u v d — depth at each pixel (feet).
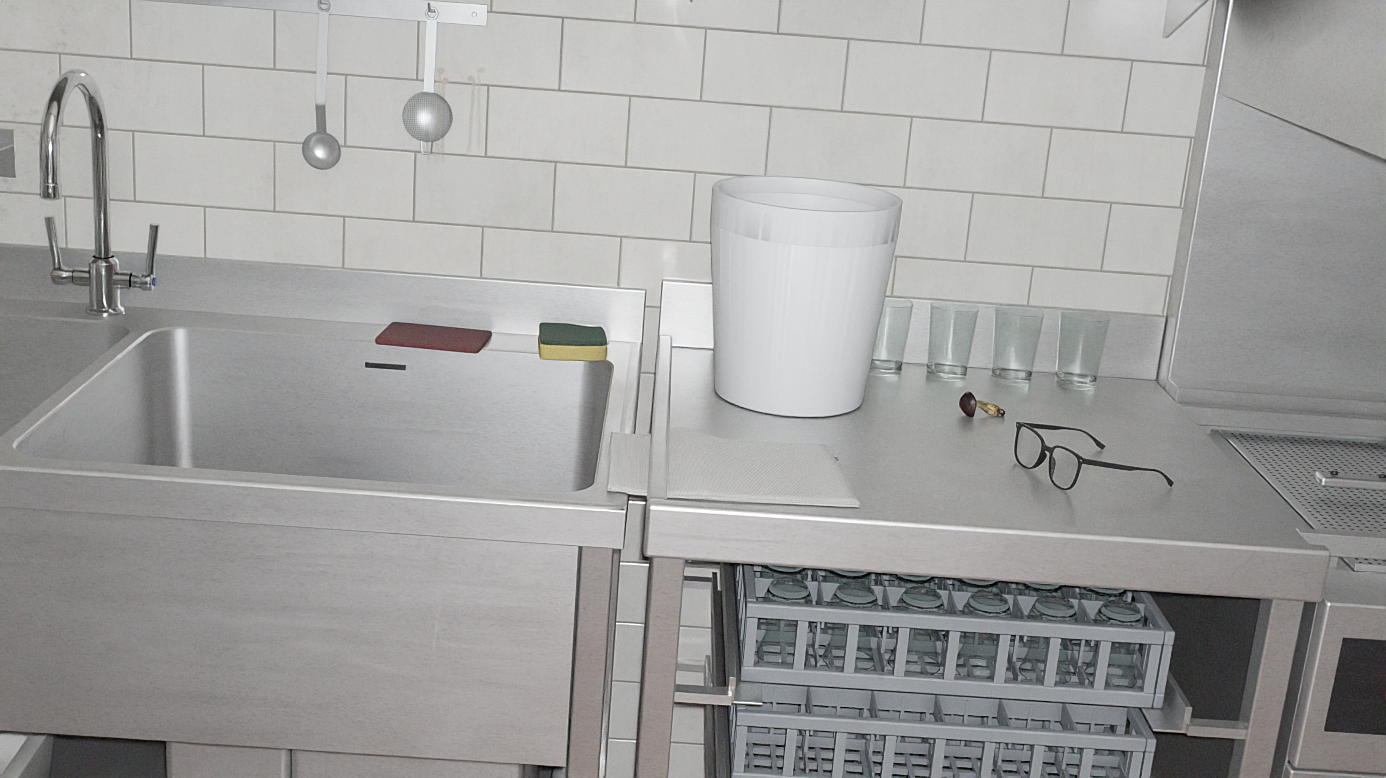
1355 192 7.719
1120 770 6.778
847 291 6.956
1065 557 5.912
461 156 7.857
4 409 7.857
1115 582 5.941
